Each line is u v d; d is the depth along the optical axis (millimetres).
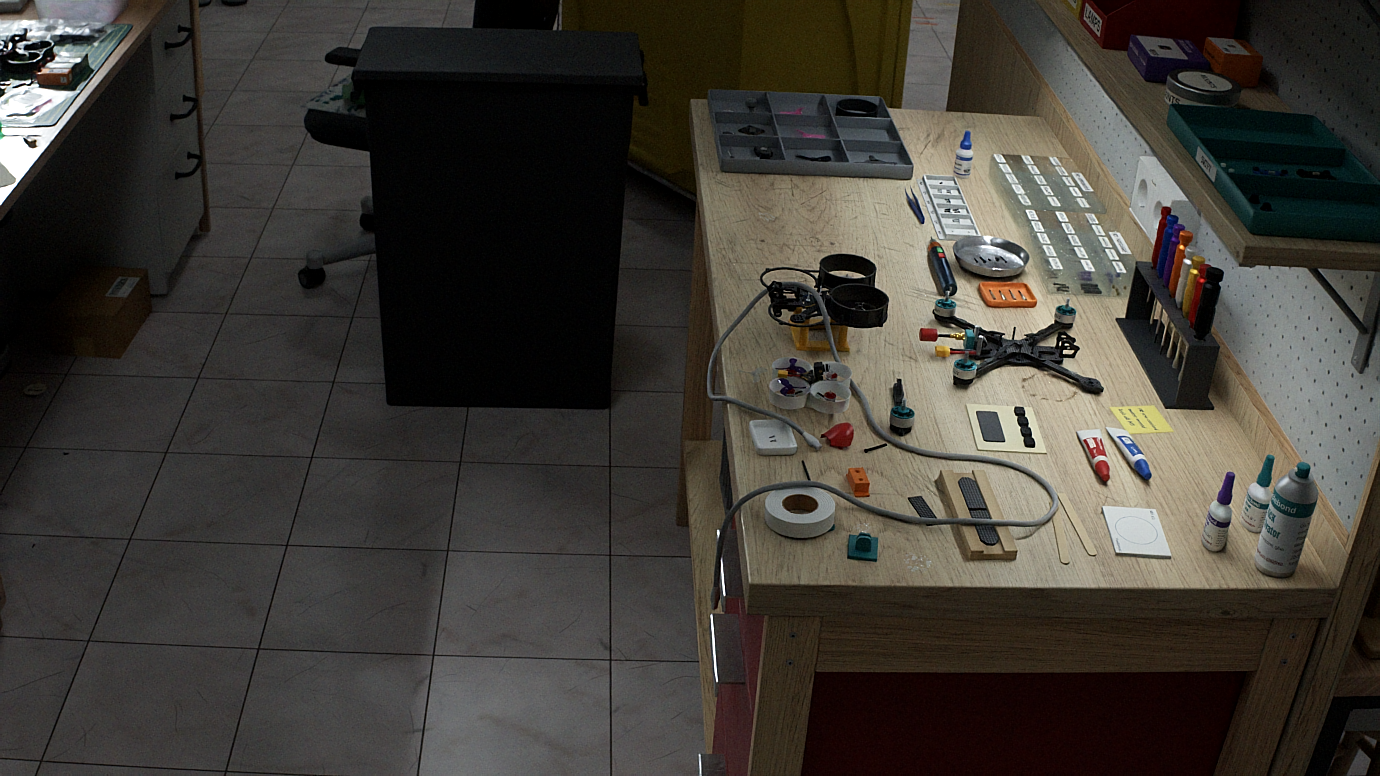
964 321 2044
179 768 2469
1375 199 1511
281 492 3152
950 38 5990
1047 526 1681
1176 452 1826
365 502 3143
